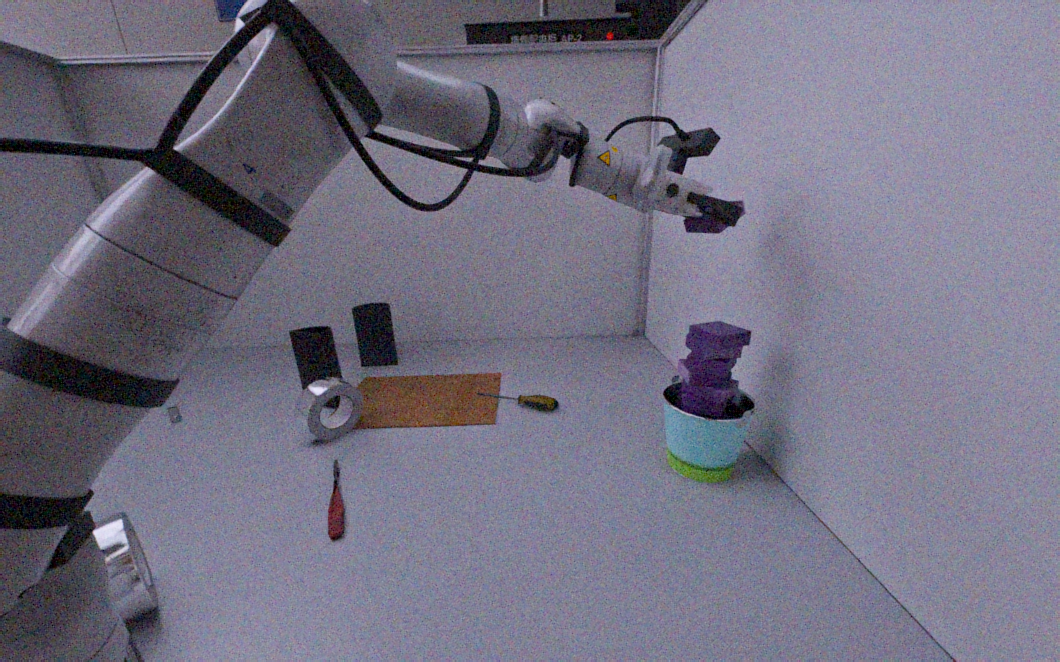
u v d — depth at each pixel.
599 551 0.577
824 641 0.451
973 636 0.409
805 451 0.650
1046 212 0.341
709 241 0.962
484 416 0.954
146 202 0.243
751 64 0.765
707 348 0.651
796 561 0.551
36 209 1.156
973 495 0.405
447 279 1.451
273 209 0.285
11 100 1.107
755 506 0.653
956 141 0.410
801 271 0.646
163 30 1.895
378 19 0.291
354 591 0.528
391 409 1.002
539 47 1.209
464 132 0.431
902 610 0.482
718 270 0.922
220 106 1.261
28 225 1.136
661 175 0.547
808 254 0.629
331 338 1.004
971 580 0.409
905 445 0.477
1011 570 0.375
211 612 0.505
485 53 1.220
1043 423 0.348
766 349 0.747
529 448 0.829
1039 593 0.355
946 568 0.434
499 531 0.618
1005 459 0.377
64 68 1.221
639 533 0.606
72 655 0.284
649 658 0.439
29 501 0.236
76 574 0.309
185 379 1.238
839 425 0.577
